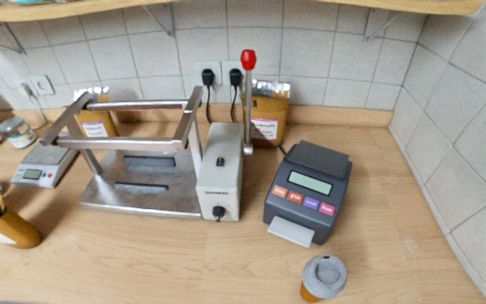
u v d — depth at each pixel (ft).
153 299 1.421
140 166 2.190
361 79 2.371
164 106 1.824
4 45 2.264
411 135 2.210
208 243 1.738
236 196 1.621
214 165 1.728
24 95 2.593
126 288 1.465
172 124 2.812
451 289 1.355
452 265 1.465
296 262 1.606
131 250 1.682
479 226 1.364
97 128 2.330
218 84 2.519
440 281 1.394
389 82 2.349
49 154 2.273
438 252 1.543
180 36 2.206
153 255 1.660
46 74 2.506
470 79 1.449
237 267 1.598
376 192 2.012
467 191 1.464
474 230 1.396
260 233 1.790
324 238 1.596
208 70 2.382
